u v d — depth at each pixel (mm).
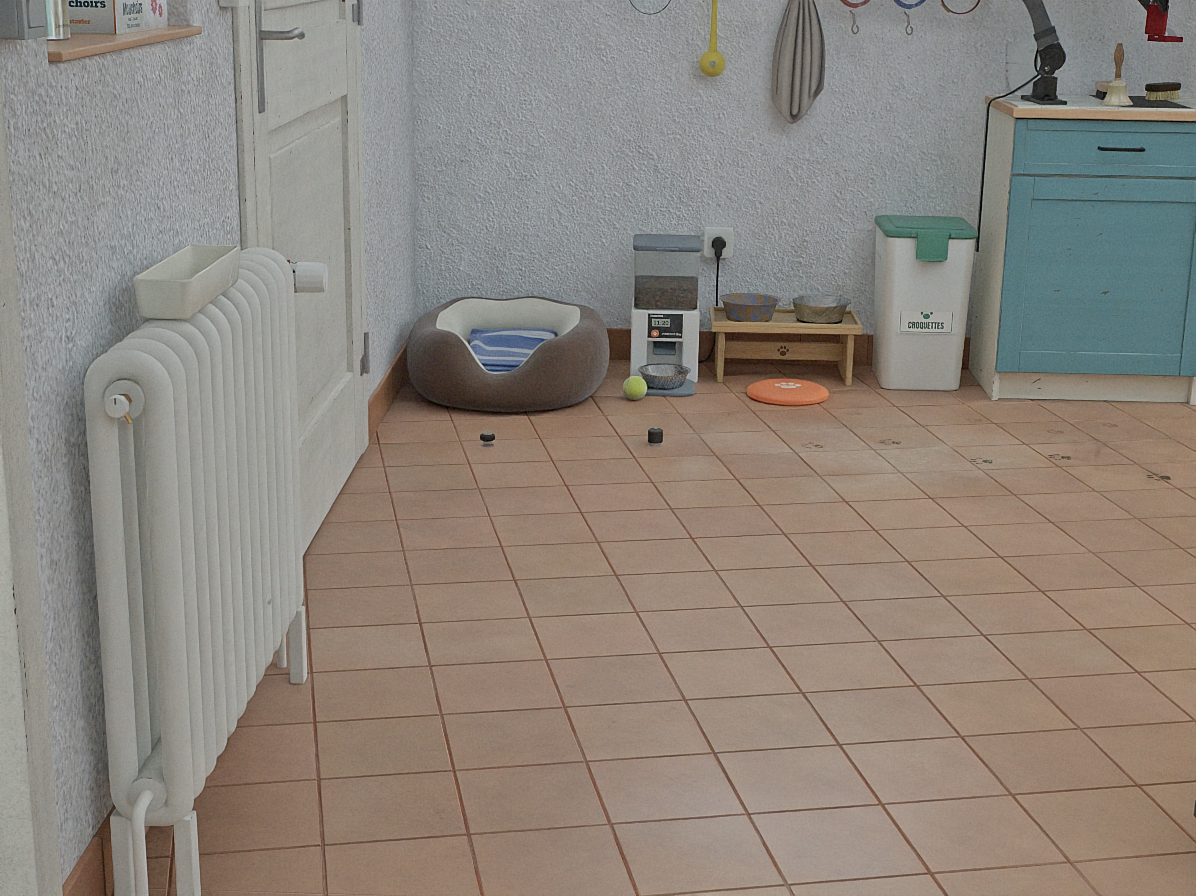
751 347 5076
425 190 5149
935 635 3200
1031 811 2553
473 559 3548
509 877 2347
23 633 1935
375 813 2512
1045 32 4681
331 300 3810
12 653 1926
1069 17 4966
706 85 5045
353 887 2316
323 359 3732
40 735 1998
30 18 1843
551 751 2714
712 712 2863
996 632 3219
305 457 3525
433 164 5127
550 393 4607
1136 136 4650
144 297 2218
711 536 3713
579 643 3134
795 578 3475
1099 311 4783
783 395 4780
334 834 2451
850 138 5075
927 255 4829
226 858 2383
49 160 2016
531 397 4596
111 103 2242
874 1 4968
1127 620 3288
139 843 2161
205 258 2468
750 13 4987
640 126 5081
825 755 2718
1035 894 2329
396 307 4836
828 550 3639
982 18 4973
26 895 2008
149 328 2179
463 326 5016
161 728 2186
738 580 3459
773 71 4986
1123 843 2467
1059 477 4172
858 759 2706
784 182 5114
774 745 2749
